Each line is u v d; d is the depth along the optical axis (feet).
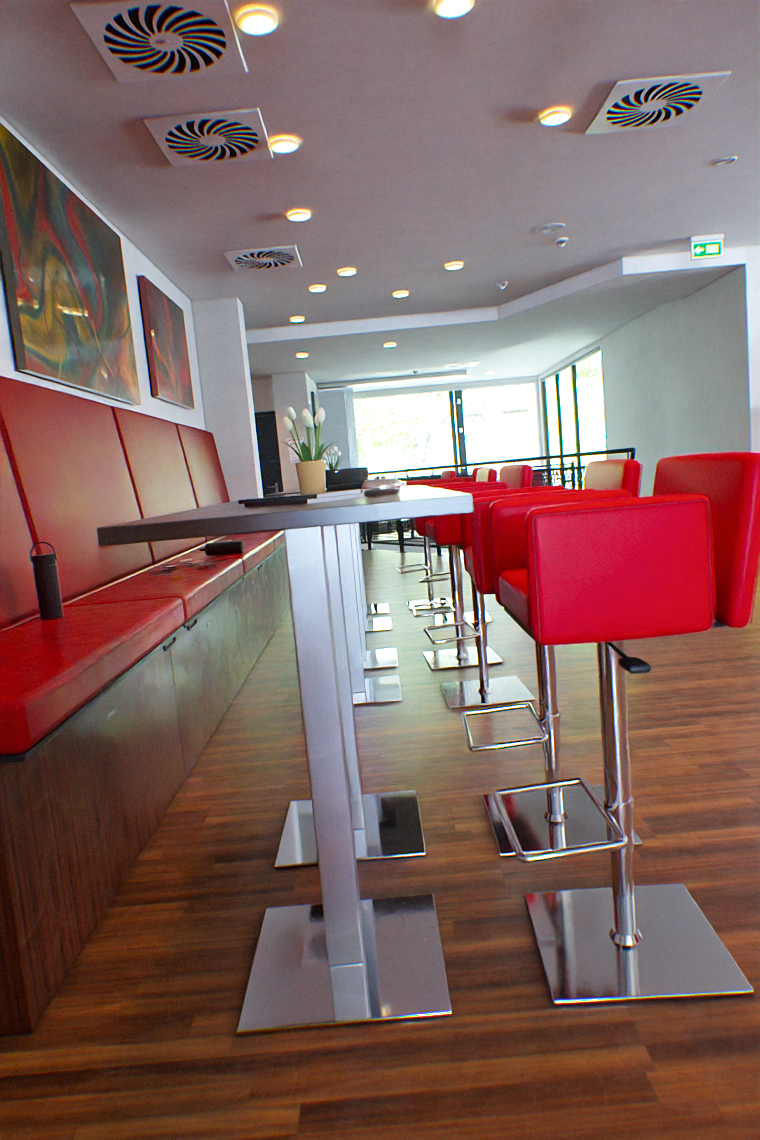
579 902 6.141
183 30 9.034
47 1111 4.567
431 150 13.164
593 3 9.298
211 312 22.114
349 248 18.398
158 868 7.406
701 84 11.555
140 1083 4.719
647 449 30.523
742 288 21.954
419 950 5.722
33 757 5.618
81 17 8.619
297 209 15.440
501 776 8.849
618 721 5.373
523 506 5.881
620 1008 4.989
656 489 5.903
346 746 7.655
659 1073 4.443
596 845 5.009
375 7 8.987
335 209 15.636
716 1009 4.905
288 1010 5.200
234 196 14.447
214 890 6.907
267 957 5.802
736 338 22.562
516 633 16.133
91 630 7.397
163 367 17.656
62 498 10.311
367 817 8.021
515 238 18.805
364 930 6.035
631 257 21.591
